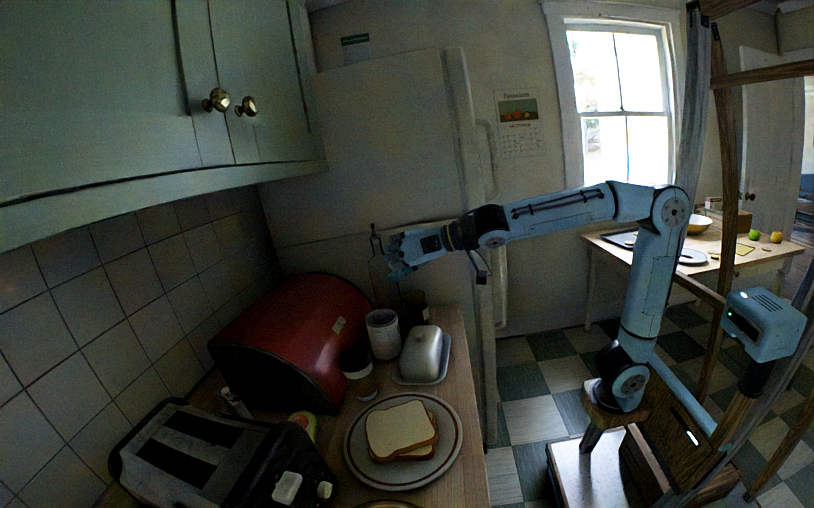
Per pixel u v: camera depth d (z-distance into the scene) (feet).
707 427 1.304
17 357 0.642
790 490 1.613
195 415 1.025
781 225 4.661
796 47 2.913
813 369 2.821
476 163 2.483
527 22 4.400
